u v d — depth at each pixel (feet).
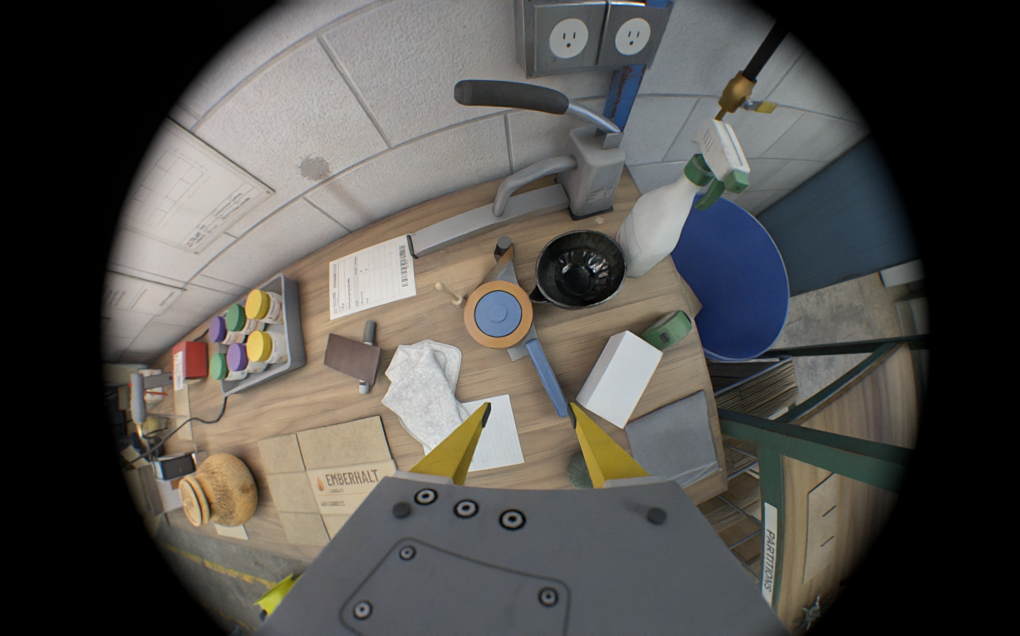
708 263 2.946
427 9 0.488
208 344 1.606
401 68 0.688
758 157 1.592
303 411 1.442
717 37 0.614
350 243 1.540
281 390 1.474
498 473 1.315
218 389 1.541
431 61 0.698
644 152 1.533
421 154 1.192
